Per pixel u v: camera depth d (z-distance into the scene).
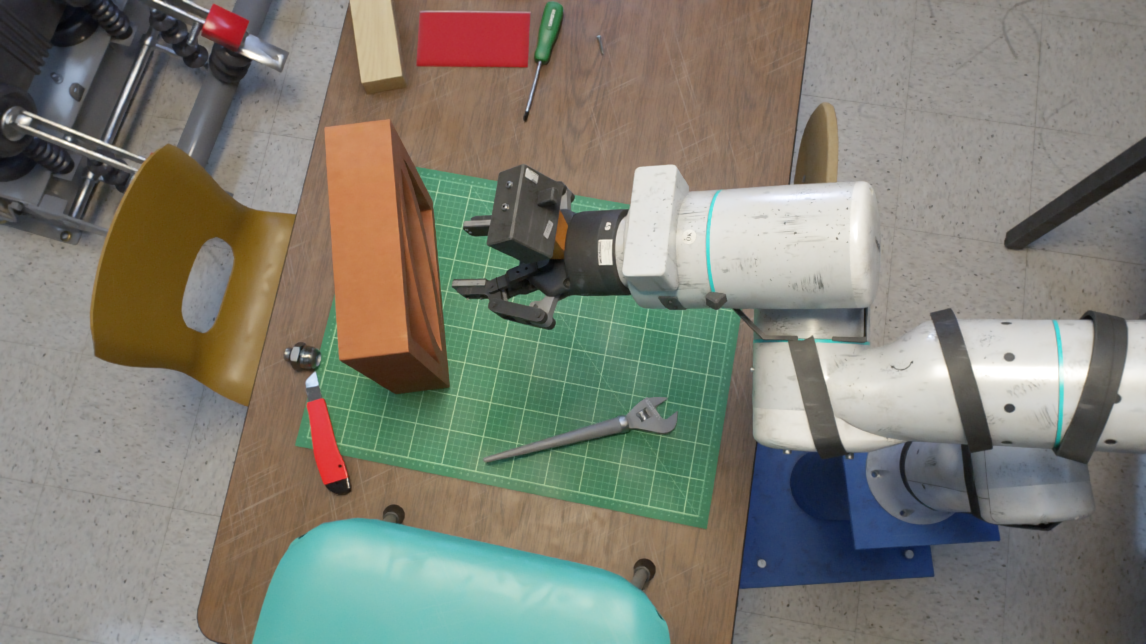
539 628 0.846
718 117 1.390
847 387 0.736
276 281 1.712
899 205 2.120
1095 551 1.934
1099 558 1.930
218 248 2.150
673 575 1.241
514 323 1.325
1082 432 0.677
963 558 1.939
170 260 1.510
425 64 1.424
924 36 2.214
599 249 0.748
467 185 1.375
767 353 0.772
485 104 1.407
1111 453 1.978
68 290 2.138
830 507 1.714
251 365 1.673
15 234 2.174
